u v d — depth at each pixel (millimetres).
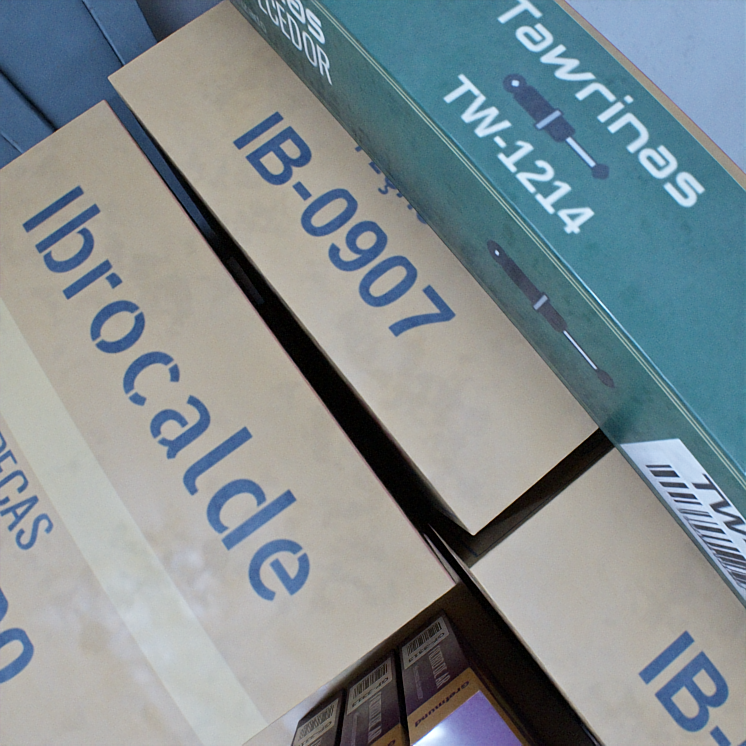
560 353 284
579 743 493
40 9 386
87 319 322
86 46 437
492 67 242
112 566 294
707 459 223
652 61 421
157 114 348
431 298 320
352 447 304
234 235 330
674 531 292
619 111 236
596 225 226
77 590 292
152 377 314
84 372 315
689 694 275
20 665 284
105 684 282
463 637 497
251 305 321
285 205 333
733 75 370
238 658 284
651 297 219
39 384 314
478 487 299
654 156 232
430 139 252
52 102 460
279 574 292
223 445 306
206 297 323
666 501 286
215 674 282
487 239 271
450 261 324
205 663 283
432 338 315
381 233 328
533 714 500
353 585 290
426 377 311
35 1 378
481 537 332
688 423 218
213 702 280
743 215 226
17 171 342
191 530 297
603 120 235
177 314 321
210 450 305
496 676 507
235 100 348
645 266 222
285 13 297
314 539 295
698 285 220
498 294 305
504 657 510
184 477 303
